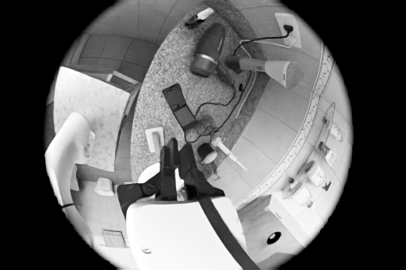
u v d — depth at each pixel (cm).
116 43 29.8
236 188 48.2
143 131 28.5
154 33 34.5
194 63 19.8
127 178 132.4
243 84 40.6
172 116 31.7
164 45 16.1
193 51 21.0
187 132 39.8
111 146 24.7
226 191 53.1
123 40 32.6
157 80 21.9
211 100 36.6
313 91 14.8
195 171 9.6
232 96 41.5
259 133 43.4
